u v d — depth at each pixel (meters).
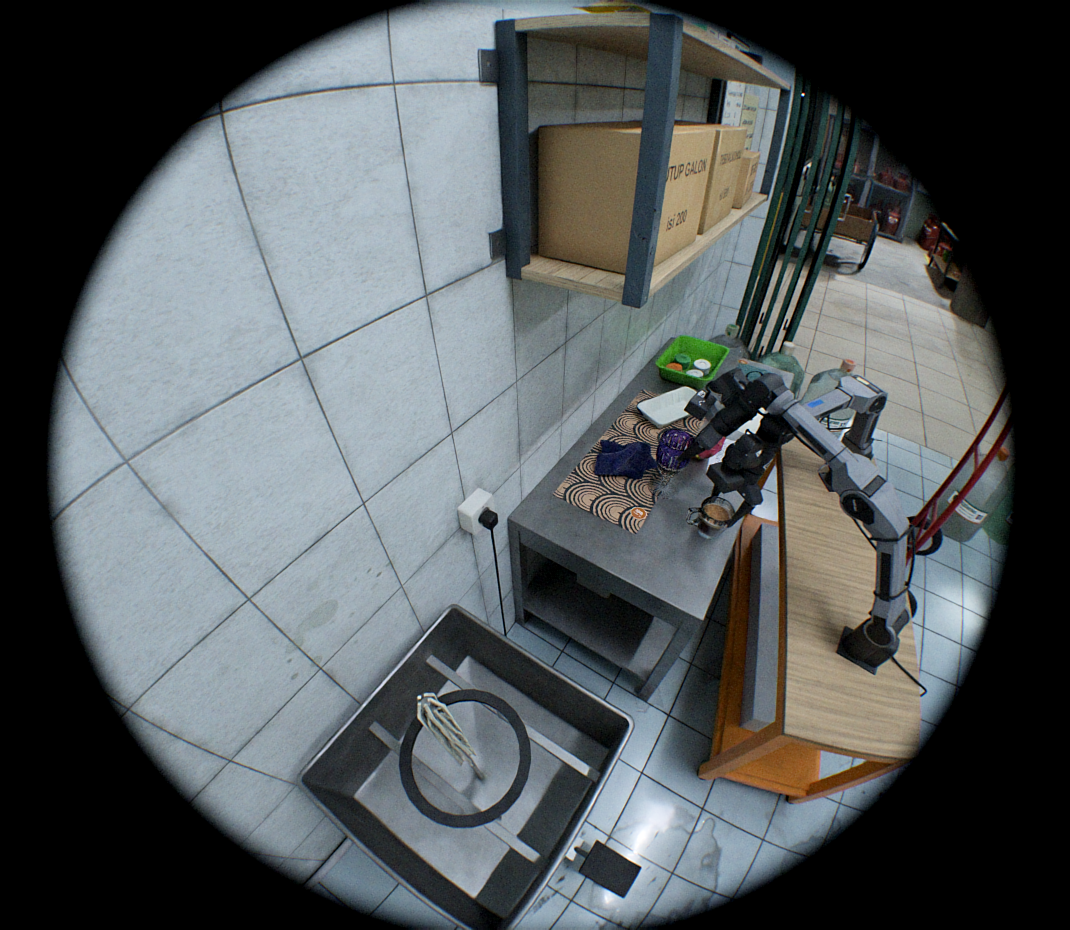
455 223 0.557
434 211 0.519
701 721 1.259
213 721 0.517
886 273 4.422
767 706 1.060
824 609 0.904
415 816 0.853
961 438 2.241
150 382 0.330
